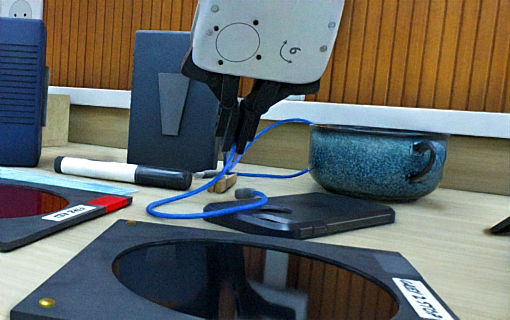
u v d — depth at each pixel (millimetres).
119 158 707
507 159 580
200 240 318
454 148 604
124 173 516
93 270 250
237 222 358
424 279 281
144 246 300
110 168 523
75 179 524
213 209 376
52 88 863
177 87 592
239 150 468
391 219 408
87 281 235
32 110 569
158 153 609
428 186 492
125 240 303
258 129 716
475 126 578
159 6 812
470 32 616
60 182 496
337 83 691
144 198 450
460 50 622
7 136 571
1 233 298
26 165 576
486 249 350
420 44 642
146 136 612
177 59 594
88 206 378
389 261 292
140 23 830
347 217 376
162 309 210
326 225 357
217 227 366
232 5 396
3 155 573
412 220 427
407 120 610
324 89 700
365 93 675
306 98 712
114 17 853
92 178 535
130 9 838
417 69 645
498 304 251
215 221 373
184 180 490
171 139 604
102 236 309
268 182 579
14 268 260
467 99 621
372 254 305
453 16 623
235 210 361
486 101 612
